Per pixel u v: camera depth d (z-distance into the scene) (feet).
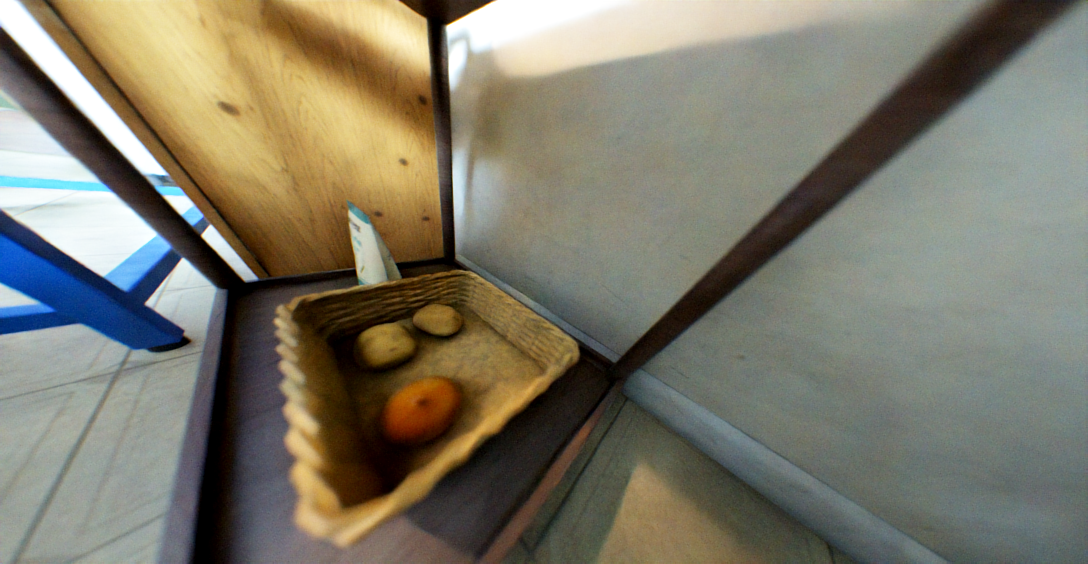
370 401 0.751
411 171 1.657
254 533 0.476
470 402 0.812
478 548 0.513
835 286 0.663
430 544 0.506
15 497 0.641
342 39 1.092
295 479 0.379
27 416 0.800
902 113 0.350
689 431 1.155
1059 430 0.513
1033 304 0.481
